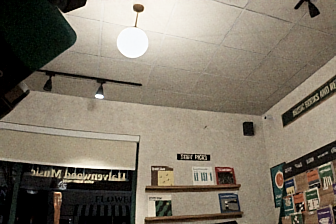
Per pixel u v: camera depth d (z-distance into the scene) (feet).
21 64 0.386
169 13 8.473
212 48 10.335
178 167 12.778
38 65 0.398
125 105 13.000
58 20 0.411
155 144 12.793
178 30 9.213
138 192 11.331
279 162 14.295
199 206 12.306
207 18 8.915
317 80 12.723
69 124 11.245
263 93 14.160
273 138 15.171
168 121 13.704
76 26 8.282
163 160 12.597
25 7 0.372
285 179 12.859
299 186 12.019
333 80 11.731
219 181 13.250
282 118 14.640
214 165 13.713
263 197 14.081
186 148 13.455
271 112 15.790
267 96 14.528
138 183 11.524
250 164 14.720
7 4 0.357
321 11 9.346
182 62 10.855
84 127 11.525
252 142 15.487
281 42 10.586
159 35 9.287
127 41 6.990
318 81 12.650
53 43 0.402
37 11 0.383
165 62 10.700
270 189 14.514
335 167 10.371
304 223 10.452
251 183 14.174
